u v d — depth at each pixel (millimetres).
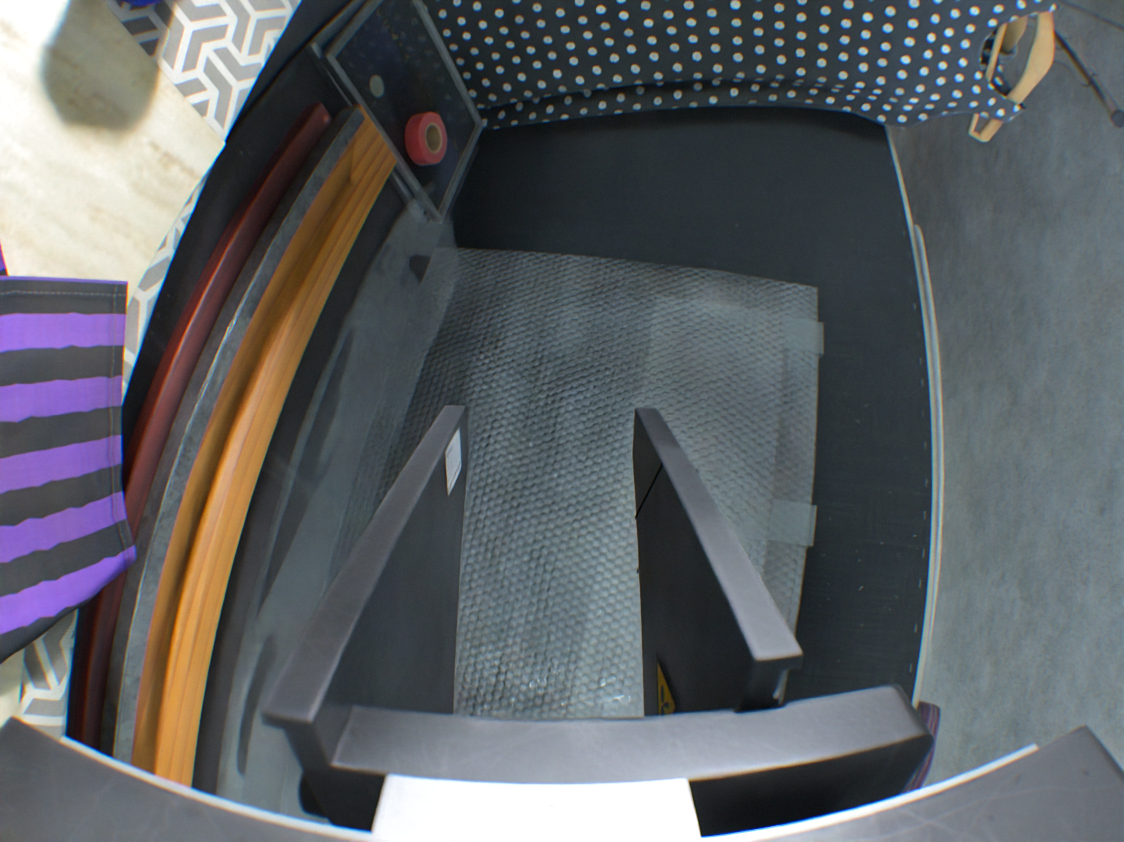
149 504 294
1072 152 837
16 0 76
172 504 300
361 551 55
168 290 314
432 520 76
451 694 85
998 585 1239
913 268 712
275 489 449
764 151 867
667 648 72
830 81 643
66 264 145
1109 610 685
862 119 847
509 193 970
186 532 314
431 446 85
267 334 374
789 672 570
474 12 669
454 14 677
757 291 705
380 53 451
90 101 132
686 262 815
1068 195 901
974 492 1529
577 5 631
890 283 714
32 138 113
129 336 185
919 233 712
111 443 182
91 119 136
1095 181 762
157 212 184
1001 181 1295
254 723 417
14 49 87
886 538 594
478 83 801
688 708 58
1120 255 712
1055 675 823
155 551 286
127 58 140
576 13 644
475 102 843
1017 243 1239
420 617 67
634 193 897
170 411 314
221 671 383
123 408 290
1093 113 694
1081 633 768
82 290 155
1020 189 1170
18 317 127
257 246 362
